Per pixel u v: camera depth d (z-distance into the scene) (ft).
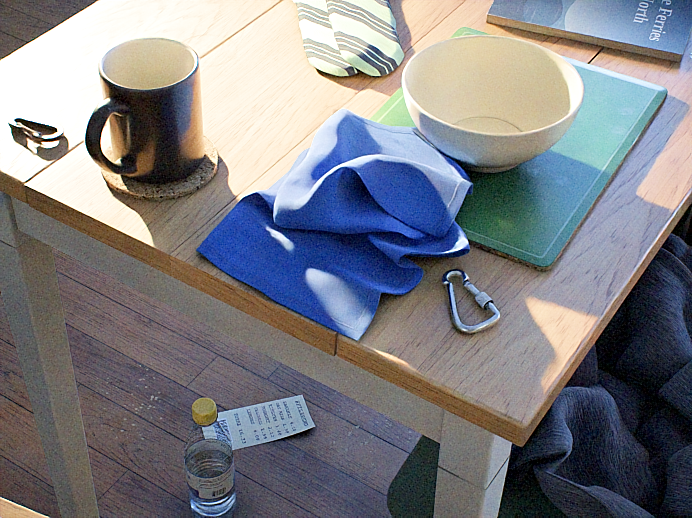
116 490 5.391
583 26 3.799
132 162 3.115
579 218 3.092
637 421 3.745
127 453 5.551
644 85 3.571
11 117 3.385
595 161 3.278
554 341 2.779
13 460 5.509
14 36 8.301
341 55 3.653
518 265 2.978
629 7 3.868
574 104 3.173
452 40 3.324
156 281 3.343
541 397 2.647
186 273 2.988
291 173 3.123
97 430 5.652
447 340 2.775
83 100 3.489
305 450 5.584
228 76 3.601
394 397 3.019
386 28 3.772
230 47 3.725
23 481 5.420
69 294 6.352
